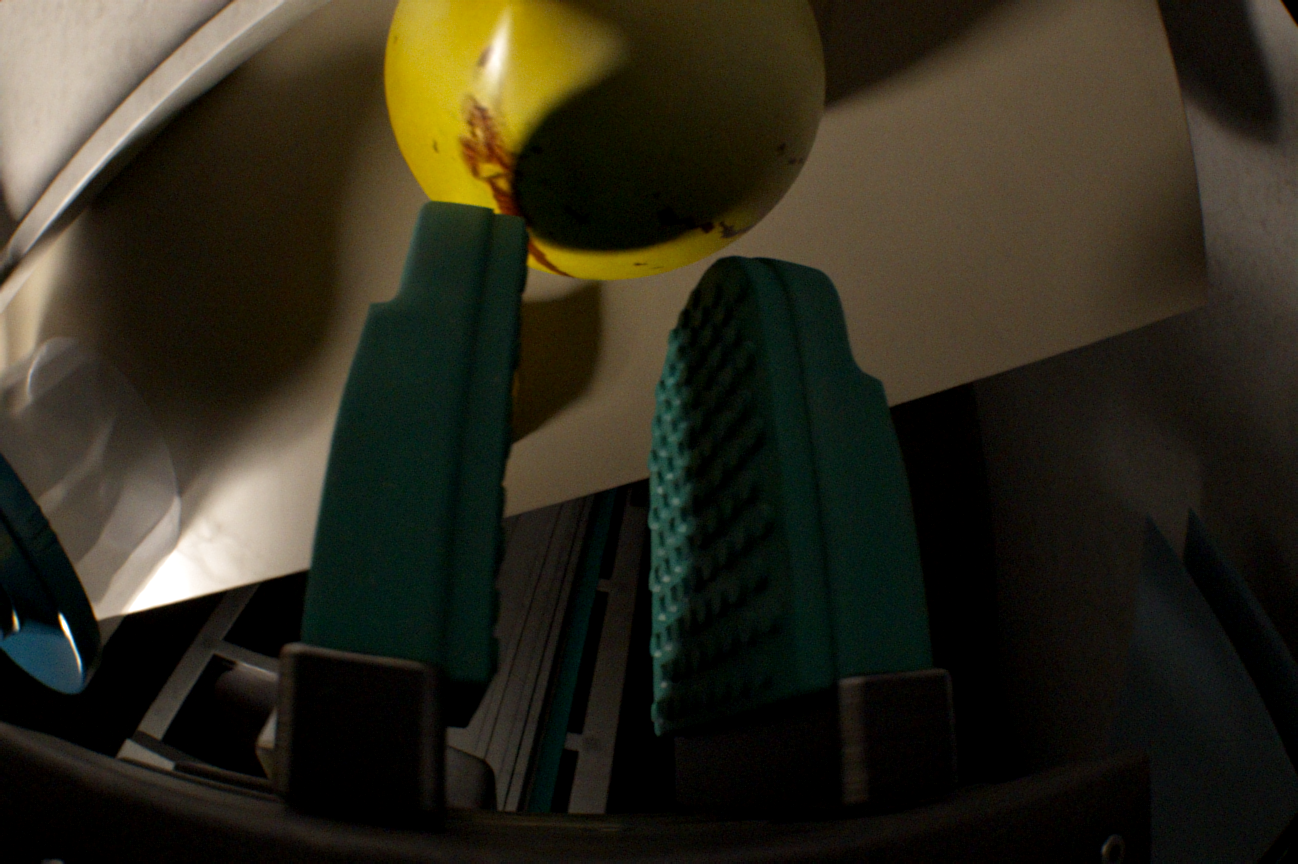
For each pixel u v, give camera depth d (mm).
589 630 948
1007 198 158
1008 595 1143
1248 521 296
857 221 166
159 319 196
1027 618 1012
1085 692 714
